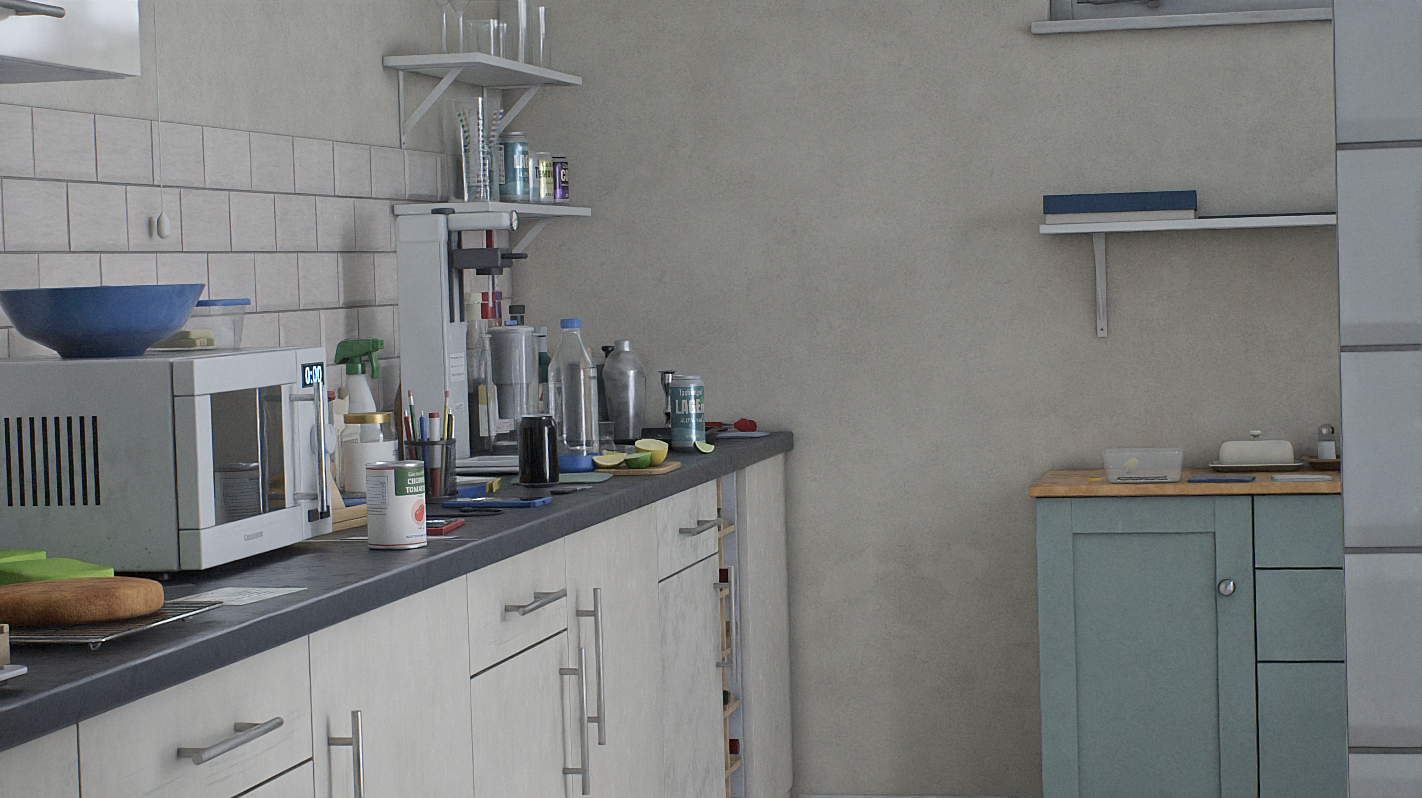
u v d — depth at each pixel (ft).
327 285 16.180
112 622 9.101
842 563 19.523
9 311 11.140
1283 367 18.820
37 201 12.522
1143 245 18.973
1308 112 18.698
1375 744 4.557
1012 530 19.261
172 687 9.047
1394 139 4.500
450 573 11.753
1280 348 18.817
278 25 15.569
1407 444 4.510
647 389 19.752
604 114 19.714
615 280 19.760
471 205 17.225
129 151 13.504
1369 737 4.554
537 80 18.975
